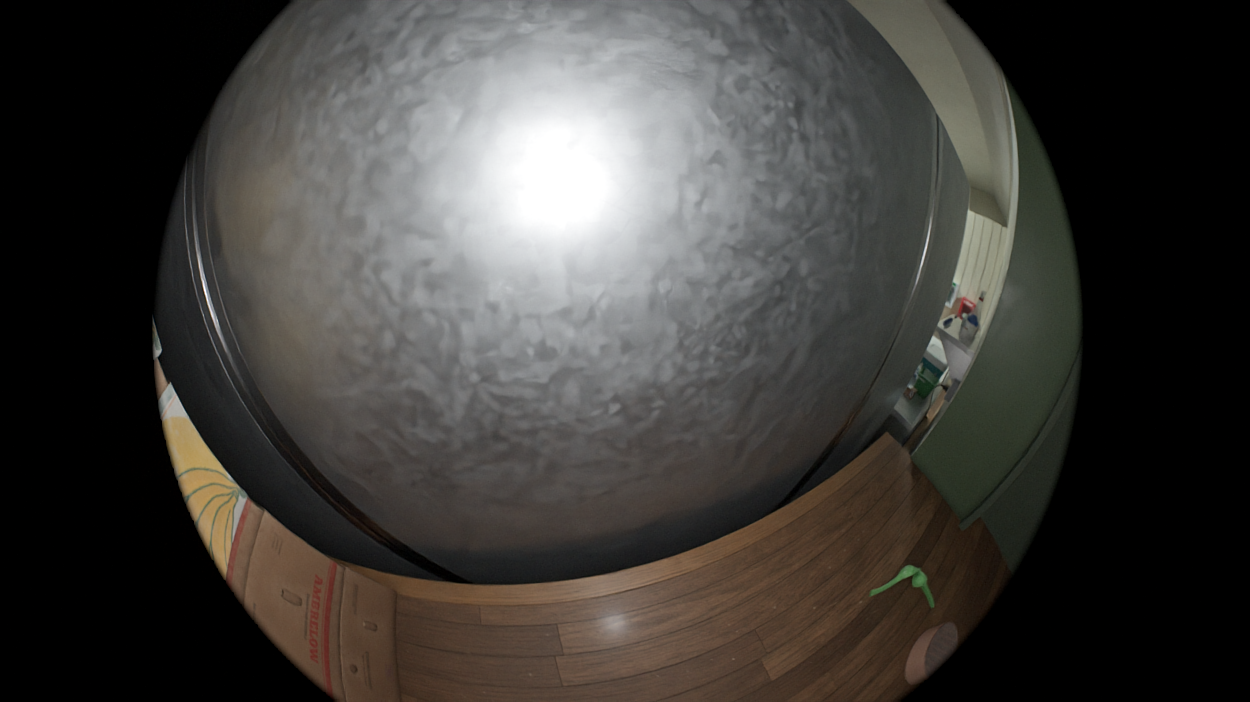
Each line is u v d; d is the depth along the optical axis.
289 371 0.167
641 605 0.412
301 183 0.102
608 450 0.347
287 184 0.093
